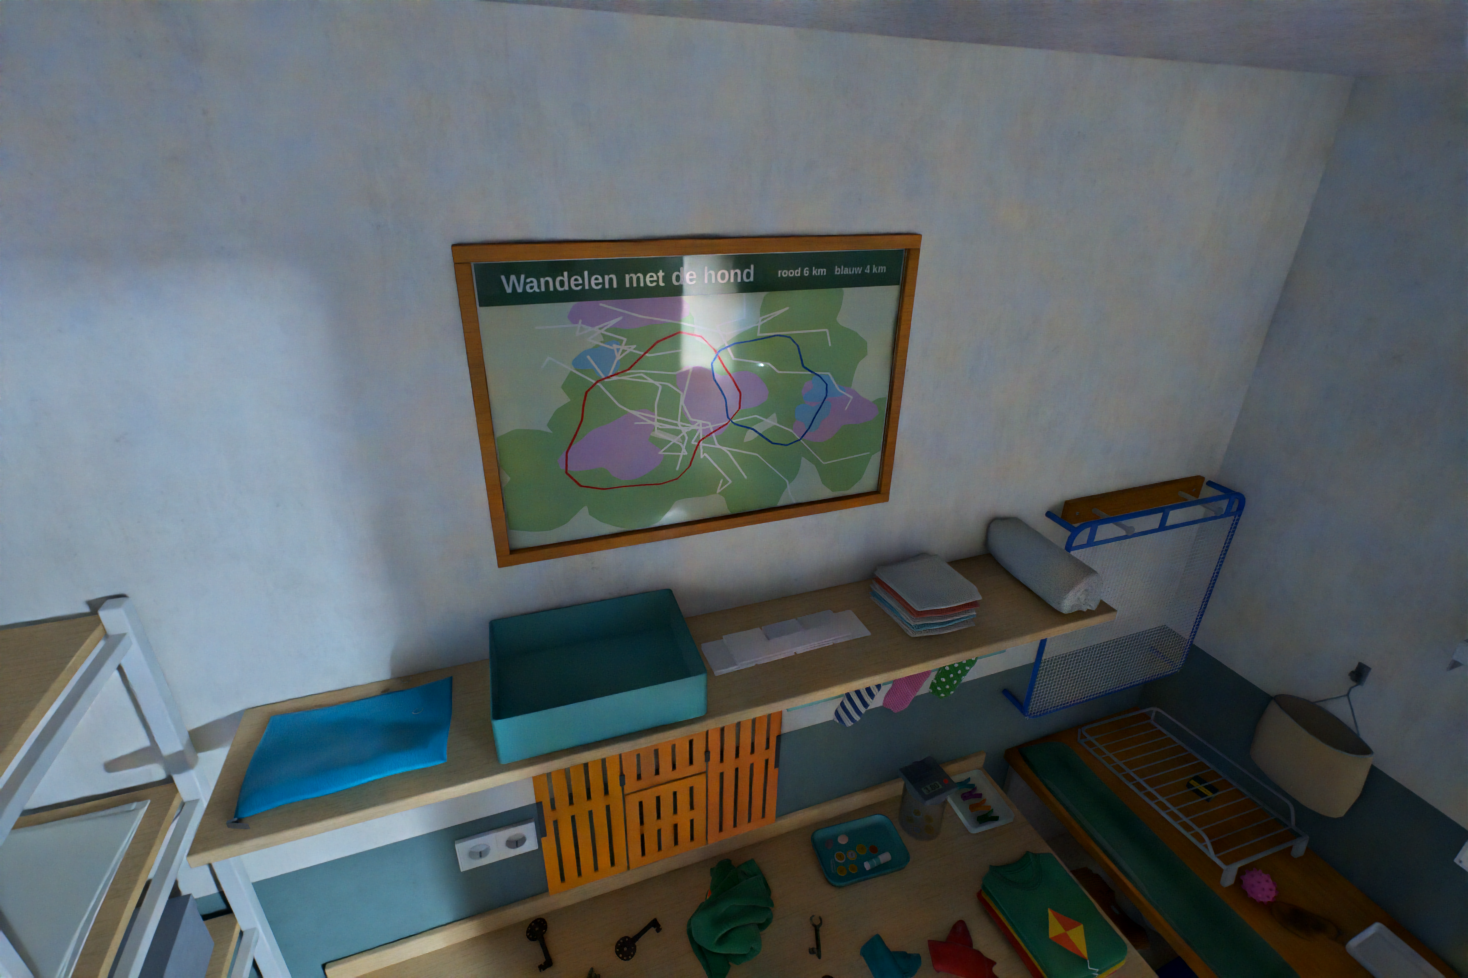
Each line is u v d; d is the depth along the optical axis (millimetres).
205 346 847
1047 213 1208
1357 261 1370
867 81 1004
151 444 869
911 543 1414
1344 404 1421
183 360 845
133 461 869
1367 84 1318
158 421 861
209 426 883
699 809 1479
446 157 857
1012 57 1069
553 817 1338
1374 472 1386
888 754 1676
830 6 806
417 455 991
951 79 1048
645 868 1504
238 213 806
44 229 752
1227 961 1350
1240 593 1676
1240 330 1511
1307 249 1450
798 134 1000
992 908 1454
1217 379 1550
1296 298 1481
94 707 972
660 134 934
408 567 1053
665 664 1155
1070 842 2076
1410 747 1383
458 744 993
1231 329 1499
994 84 1076
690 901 1477
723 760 1447
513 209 907
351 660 1081
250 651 1019
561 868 1434
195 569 946
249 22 744
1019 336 1296
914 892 1503
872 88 1011
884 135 1046
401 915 1330
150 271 799
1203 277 1406
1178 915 1434
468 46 820
